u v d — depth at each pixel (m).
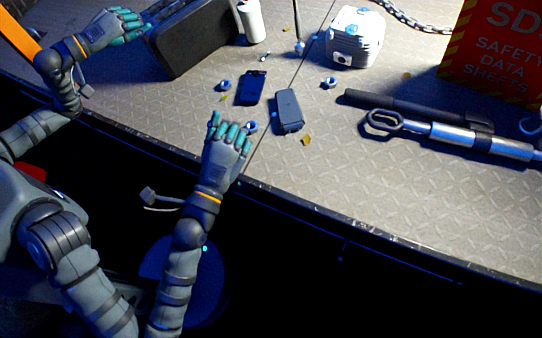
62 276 0.446
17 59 1.152
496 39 0.584
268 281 1.431
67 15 1.262
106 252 1.634
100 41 0.630
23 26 1.302
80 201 1.845
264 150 0.726
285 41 0.924
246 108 0.806
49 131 0.750
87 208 1.809
